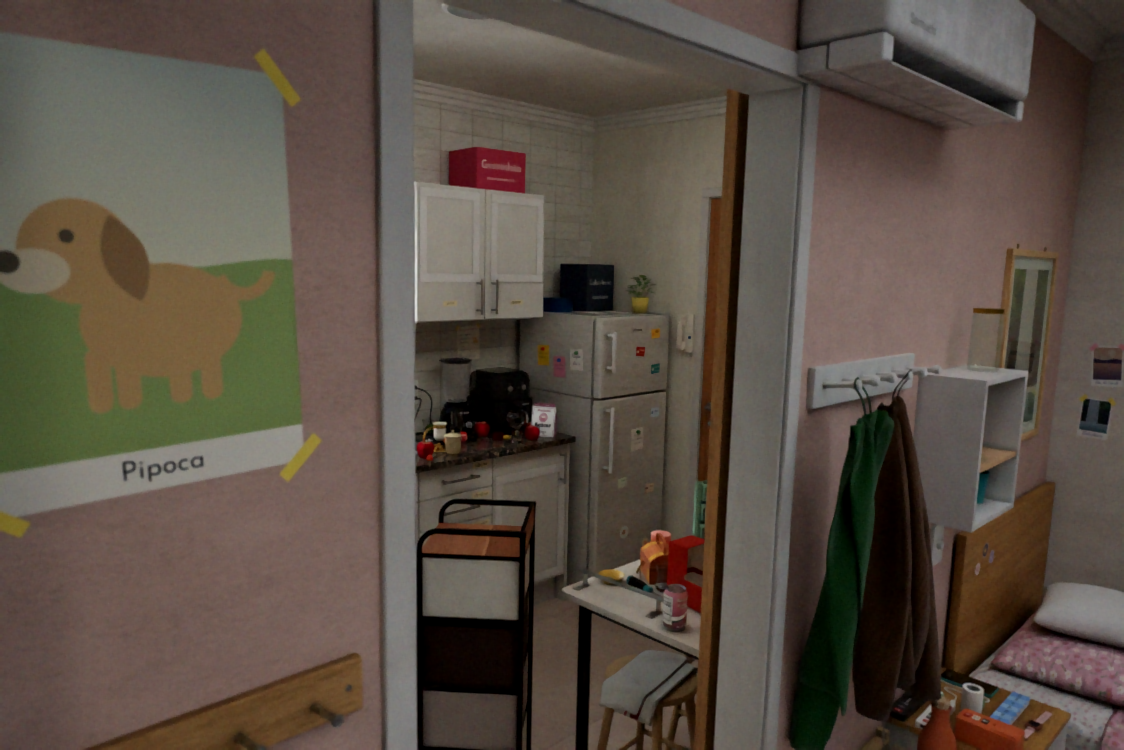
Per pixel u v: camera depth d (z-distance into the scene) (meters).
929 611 1.902
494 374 4.047
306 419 0.911
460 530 2.266
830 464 1.839
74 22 0.709
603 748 2.572
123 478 0.782
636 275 4.557
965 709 2.155
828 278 1.727
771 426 1.675
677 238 4.328
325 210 0.897
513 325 4.439
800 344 1.656
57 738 0.769
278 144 0.850
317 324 0.907
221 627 0.871
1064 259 2.969
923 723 2.162
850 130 1.716
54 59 0.702
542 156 4.439
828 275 1.725
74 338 0.738
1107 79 2.894
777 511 1.693
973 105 1.771
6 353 0.702
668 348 4.438
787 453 1.673
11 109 0.684
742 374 1.715
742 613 1.769
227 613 0.873
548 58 3.324
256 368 0.862
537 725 3.057
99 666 0.788
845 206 1.741
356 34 0.898
